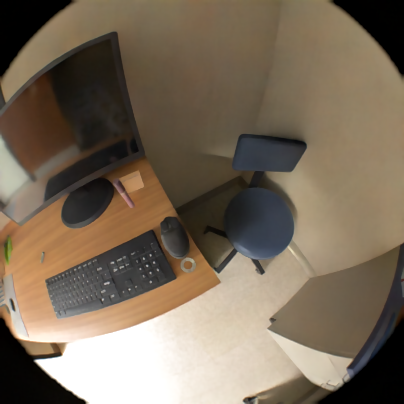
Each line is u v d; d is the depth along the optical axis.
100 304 0.264
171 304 0.300
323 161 0.591
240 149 0.570
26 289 0.215
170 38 0.296
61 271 0.300
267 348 0.689
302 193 0.807
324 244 0.756
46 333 0.153
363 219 0.456
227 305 0.900
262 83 0.630
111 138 0.279
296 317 0.605
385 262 0.280
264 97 0.714
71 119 0.191
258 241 0.644
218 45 0.380
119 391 0.337
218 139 0.827
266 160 0.611
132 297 0.291
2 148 0.092
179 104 0.535
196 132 0.703
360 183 0.433
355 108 0.314
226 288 0.965
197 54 0.386
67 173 0.267
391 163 0.244
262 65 0.529
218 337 0.770
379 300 0.172
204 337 0.770
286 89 0.566
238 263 1.059
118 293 0.287
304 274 0.986
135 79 0.364
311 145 0.617
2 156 0.100
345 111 0.366
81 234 0.370
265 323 0.810
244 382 0.515
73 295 0.259
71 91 0.152
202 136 0.745
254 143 0.536
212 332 0.792
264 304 0.891
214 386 0.508
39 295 0.229
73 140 0.225
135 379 0.486
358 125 0.339
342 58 0.221
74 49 0.094
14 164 0.141
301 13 0.181
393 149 0.214
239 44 0.398
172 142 0.673
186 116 0.600
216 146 0.866
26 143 0.144
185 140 0.707
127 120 0.268
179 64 0.394
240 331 0.790
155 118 0.529
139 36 0.246
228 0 0.200
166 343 0.729
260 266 0.956
